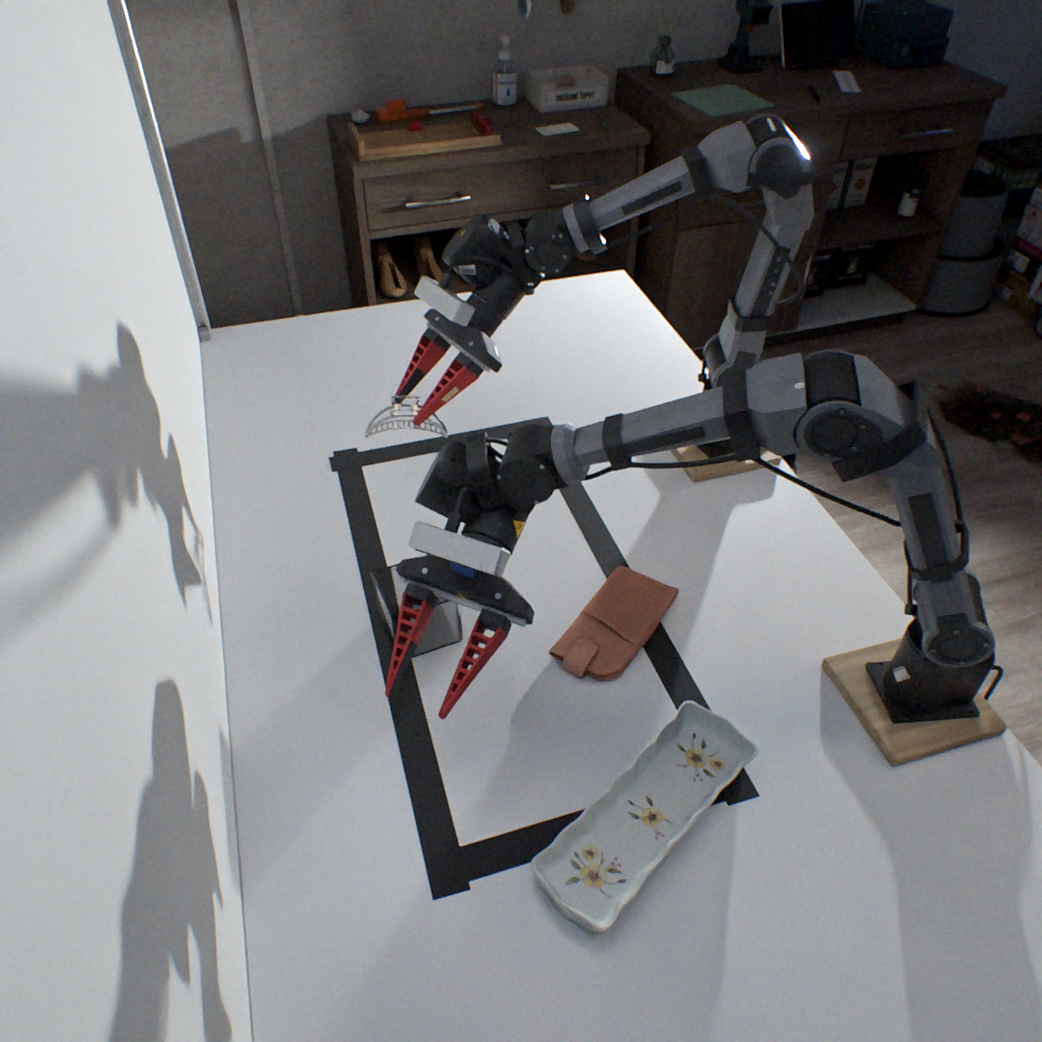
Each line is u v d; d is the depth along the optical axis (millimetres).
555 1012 725
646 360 1456
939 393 2756
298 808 858
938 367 2866
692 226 2465
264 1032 713
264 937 768
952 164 2699
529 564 1106
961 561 786
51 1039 327
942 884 806
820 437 707
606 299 1606
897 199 2934
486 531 851
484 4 2360
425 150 2197
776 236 1042
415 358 1141
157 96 2257
